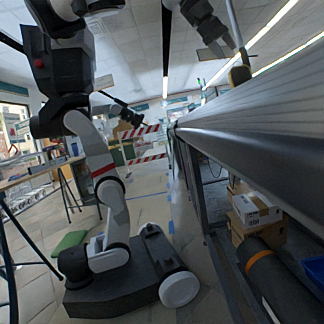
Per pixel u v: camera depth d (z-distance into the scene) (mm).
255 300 491
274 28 3725
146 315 641
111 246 744
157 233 1023
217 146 186
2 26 2107
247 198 791
